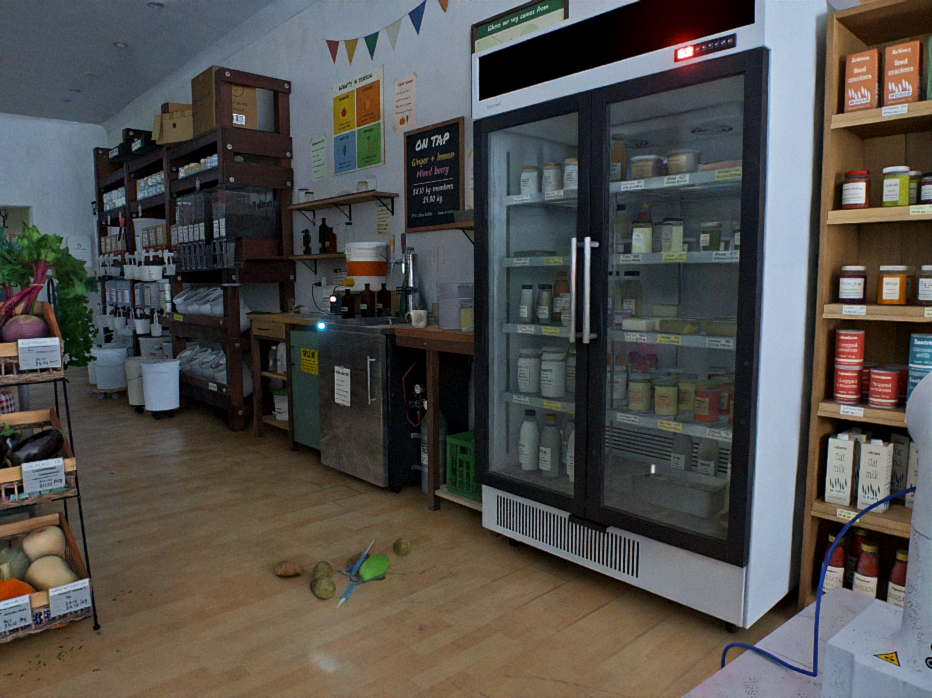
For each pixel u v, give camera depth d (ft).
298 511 10.221
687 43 5.949
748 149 5.627
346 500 10.732
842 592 2.367
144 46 18.364
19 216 37.411
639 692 5.660
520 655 6.258
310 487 11.408
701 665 6.044
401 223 13.045
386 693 5.679
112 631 6.657
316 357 12.767
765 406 5.978
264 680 5.858
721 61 5.735
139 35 17.514
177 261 17.565
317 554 8.611
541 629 6.728
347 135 14.172
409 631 6.705
